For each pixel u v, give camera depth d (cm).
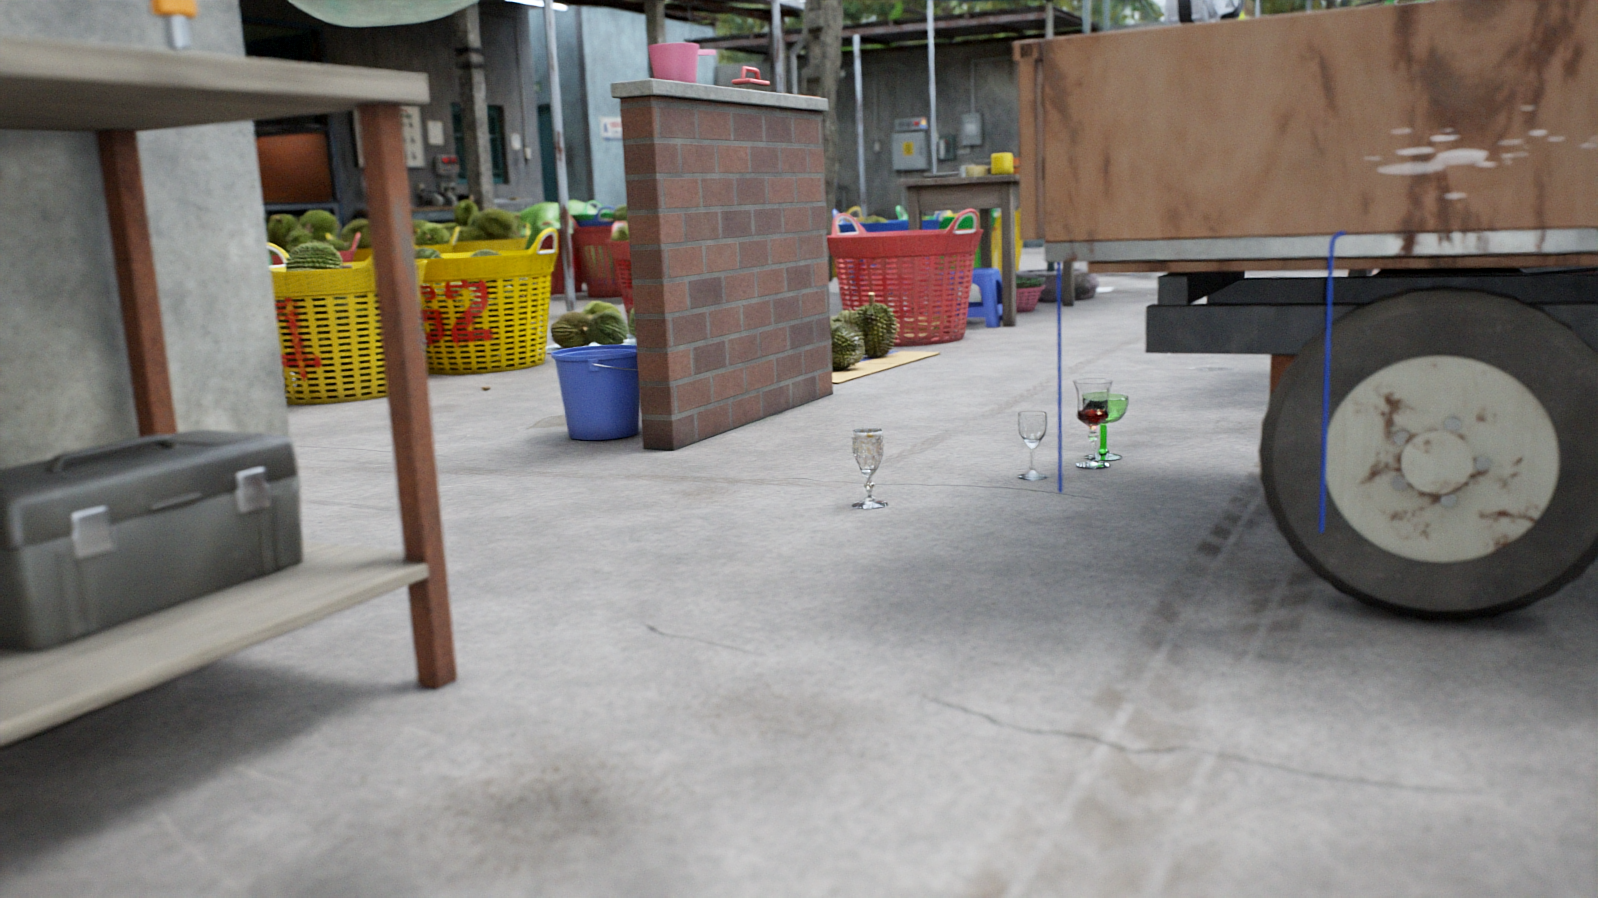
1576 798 131.1
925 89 1776.3
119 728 167.0
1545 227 164.5
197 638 145.2
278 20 1208.7
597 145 1666.5
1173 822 129.9
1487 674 164.4
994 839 128.1
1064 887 118.7
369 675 182.3
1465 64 165.1
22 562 140.2
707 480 301.7
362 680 180.5
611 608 208.0
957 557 228.3
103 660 139.2
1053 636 185.6
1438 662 169.2
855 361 477.3
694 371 347.5
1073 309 689.7
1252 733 150.0
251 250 215.2
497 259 512.1
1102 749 147.5
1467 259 192.0
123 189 186.5
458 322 522.7
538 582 224.5
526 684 176.1
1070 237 192.5
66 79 122.7
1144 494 268.6
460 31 945.0
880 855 126.0
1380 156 171.5
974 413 377.1
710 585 218.2
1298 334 204.3
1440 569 181.8
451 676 177.8
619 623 200.3
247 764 154.0
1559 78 160.8
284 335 453.6
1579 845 122.0
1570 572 174.3
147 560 153.7
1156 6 2792.6
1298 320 203.9
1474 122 165.9
